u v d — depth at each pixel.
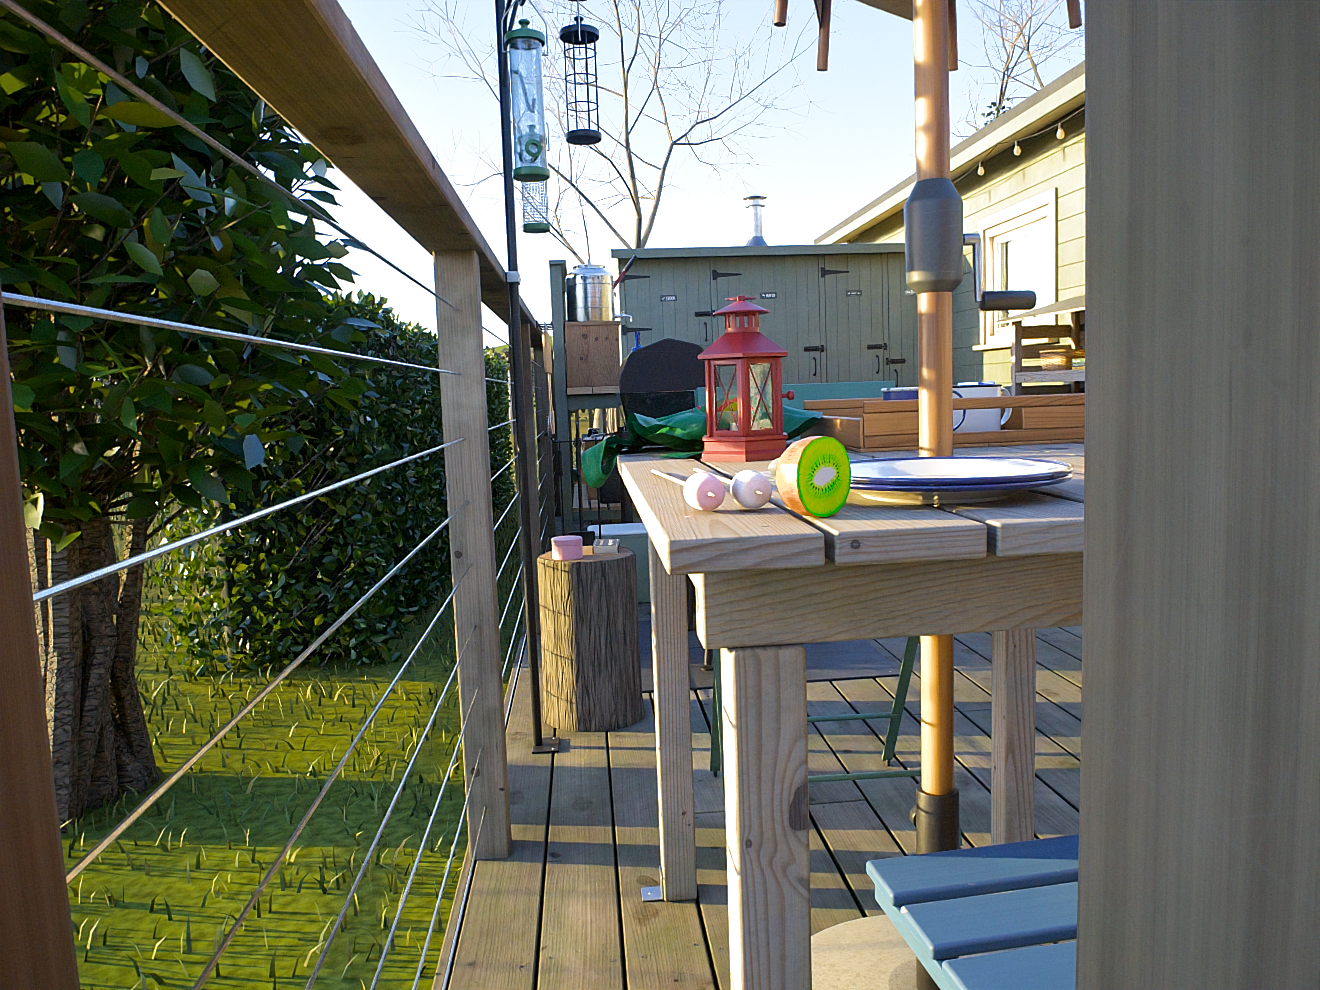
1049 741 2.118
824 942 1.296
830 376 7.543
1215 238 0.057
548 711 2.356
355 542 3.237
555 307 4.895
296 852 1.792
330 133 0.860
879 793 1.886
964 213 7.214
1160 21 0.061
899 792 1.887
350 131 0.857
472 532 1.614
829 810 1.819
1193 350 0.060
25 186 1.525
